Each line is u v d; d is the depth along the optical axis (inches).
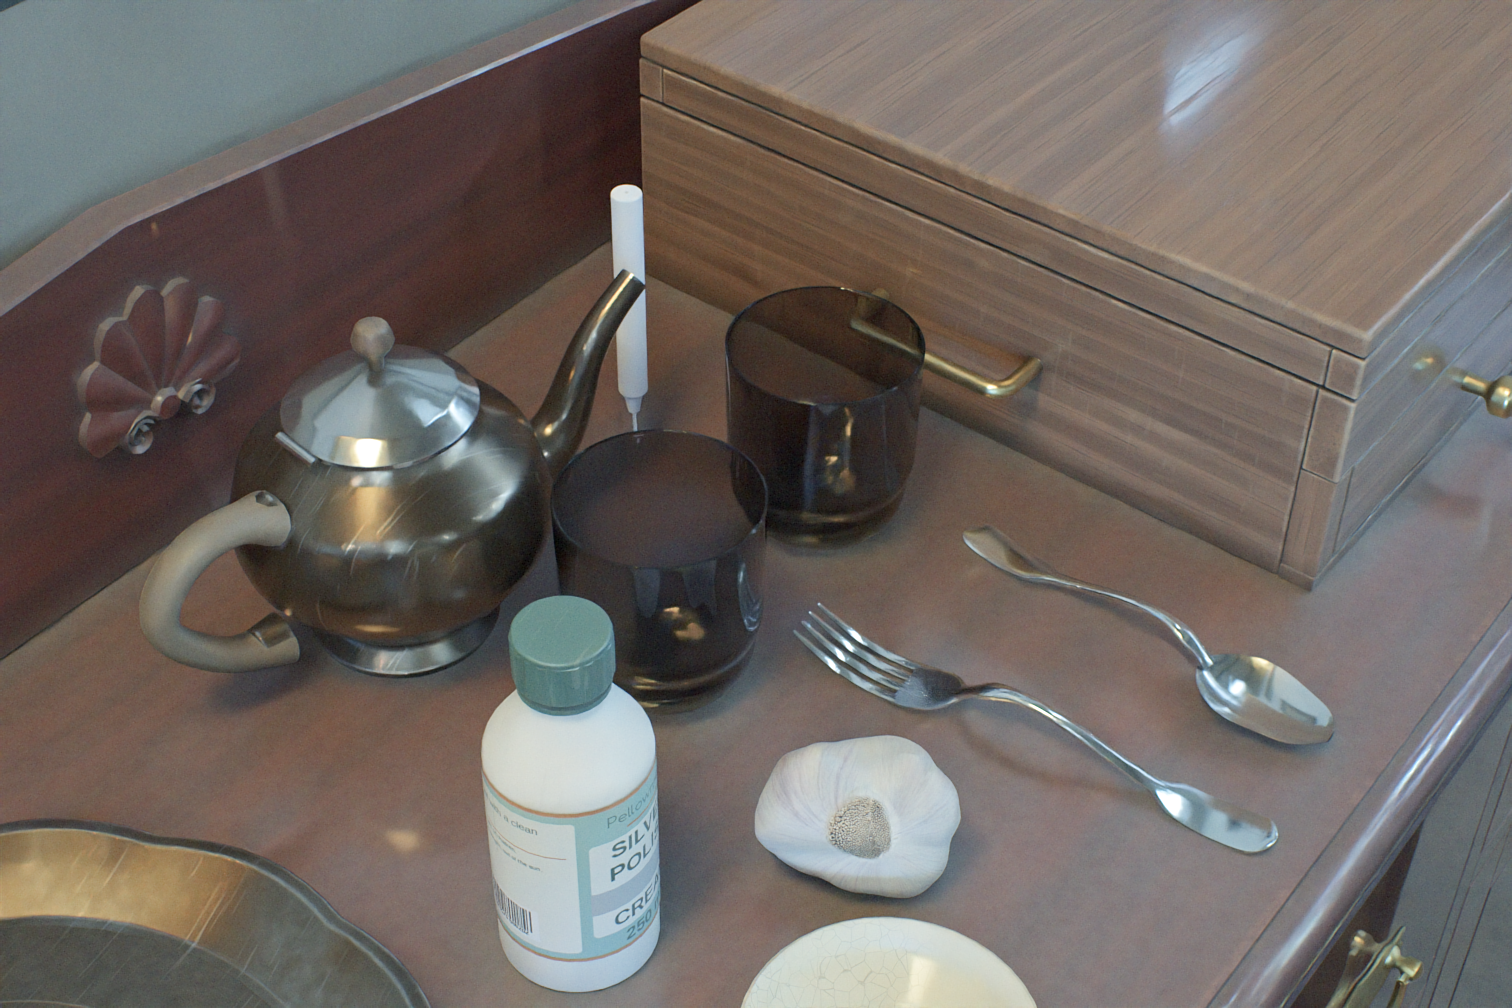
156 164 35.89
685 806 32.83
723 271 41.54
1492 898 46.91
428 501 32.27
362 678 34.78
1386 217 35.46
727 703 34.42
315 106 38.32
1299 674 34.97
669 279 42.65
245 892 30.27
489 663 35.05
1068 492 38.25
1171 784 33.00
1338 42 39.70
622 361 38.00
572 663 26.89
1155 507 37.61
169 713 34.18
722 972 30.56
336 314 38.16
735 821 32.62
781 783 30.64
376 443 32.06
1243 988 30.62
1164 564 36.88
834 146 38.05
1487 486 38.44
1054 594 36.32
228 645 33.01
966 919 31.28
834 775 30.58
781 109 38.40
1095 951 30.86
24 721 34.03
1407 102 38.15
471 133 39.10
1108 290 35.81
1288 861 32.10
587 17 40.75
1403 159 36.77
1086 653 35.29
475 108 38.91
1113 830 32.53
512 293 42.02
